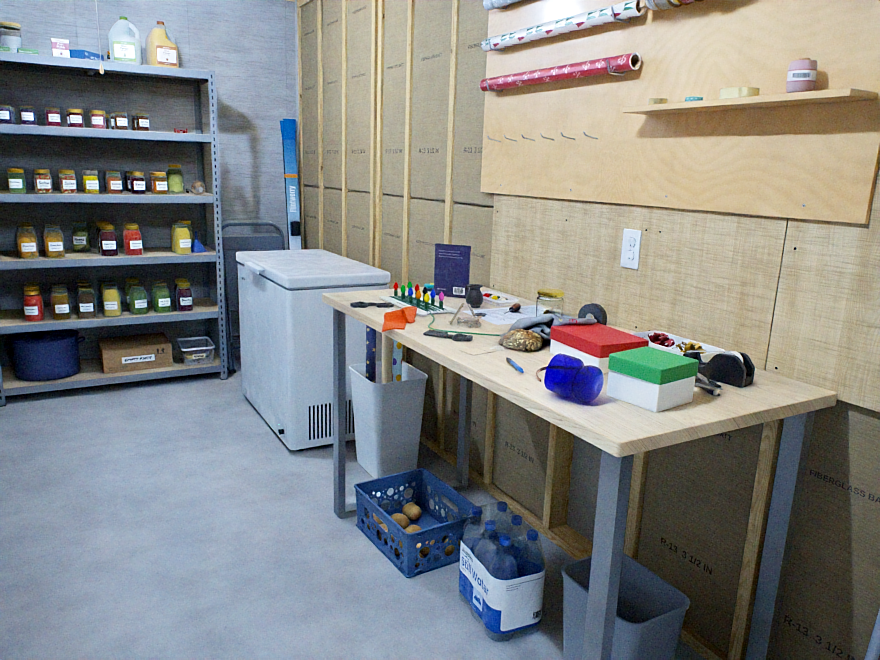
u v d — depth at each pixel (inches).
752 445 68.30
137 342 160.20
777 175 61.86
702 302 70.88
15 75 147.09
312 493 110.17
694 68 68.67
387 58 131.68
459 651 75.20
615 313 82.15
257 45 170.13
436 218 120.15
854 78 55.29
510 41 91.42
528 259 96.35
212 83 149.80
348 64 148.28
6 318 146.91
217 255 158.50
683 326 73.32
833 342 59.17
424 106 120.51
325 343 121.87
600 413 51.54
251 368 143.76
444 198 117.18
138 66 142.11
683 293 72.94
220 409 146.08
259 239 174.64
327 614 80.65
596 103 81.21
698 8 67.65
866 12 54.07
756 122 63.22
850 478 59.77
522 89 93.41
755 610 64.97
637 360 53.46
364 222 148.16
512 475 106.27
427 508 104.82
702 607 75.67
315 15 162.85
